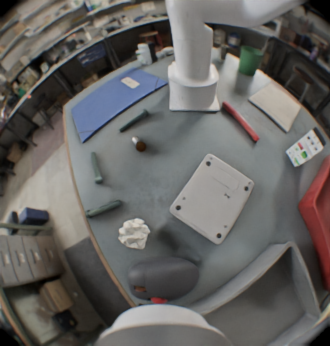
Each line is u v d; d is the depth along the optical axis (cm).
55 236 102.3
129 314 5.5
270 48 92.9
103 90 39.4
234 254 18.9
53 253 87.9
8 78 61.1
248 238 19.4
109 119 33.0
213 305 12.0
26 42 51.6
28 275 45.9
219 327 12.8
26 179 140.6
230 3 6.4
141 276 16.2
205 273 18.6
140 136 30.0
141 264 18.5
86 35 104.0
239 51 124.8
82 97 42.5
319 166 19.6
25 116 141.8
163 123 30.3
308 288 7.8
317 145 13.3
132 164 27.9
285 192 20.4
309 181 19.5
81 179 28.9
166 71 38.6
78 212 107.4
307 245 14.9
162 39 168.7
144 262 19.0
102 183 27.6
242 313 13.2
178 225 22.5
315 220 13.3
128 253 21.9
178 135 28.5
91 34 112.1
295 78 92.7
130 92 35.6
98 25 103.4
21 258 50.1
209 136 27.3
